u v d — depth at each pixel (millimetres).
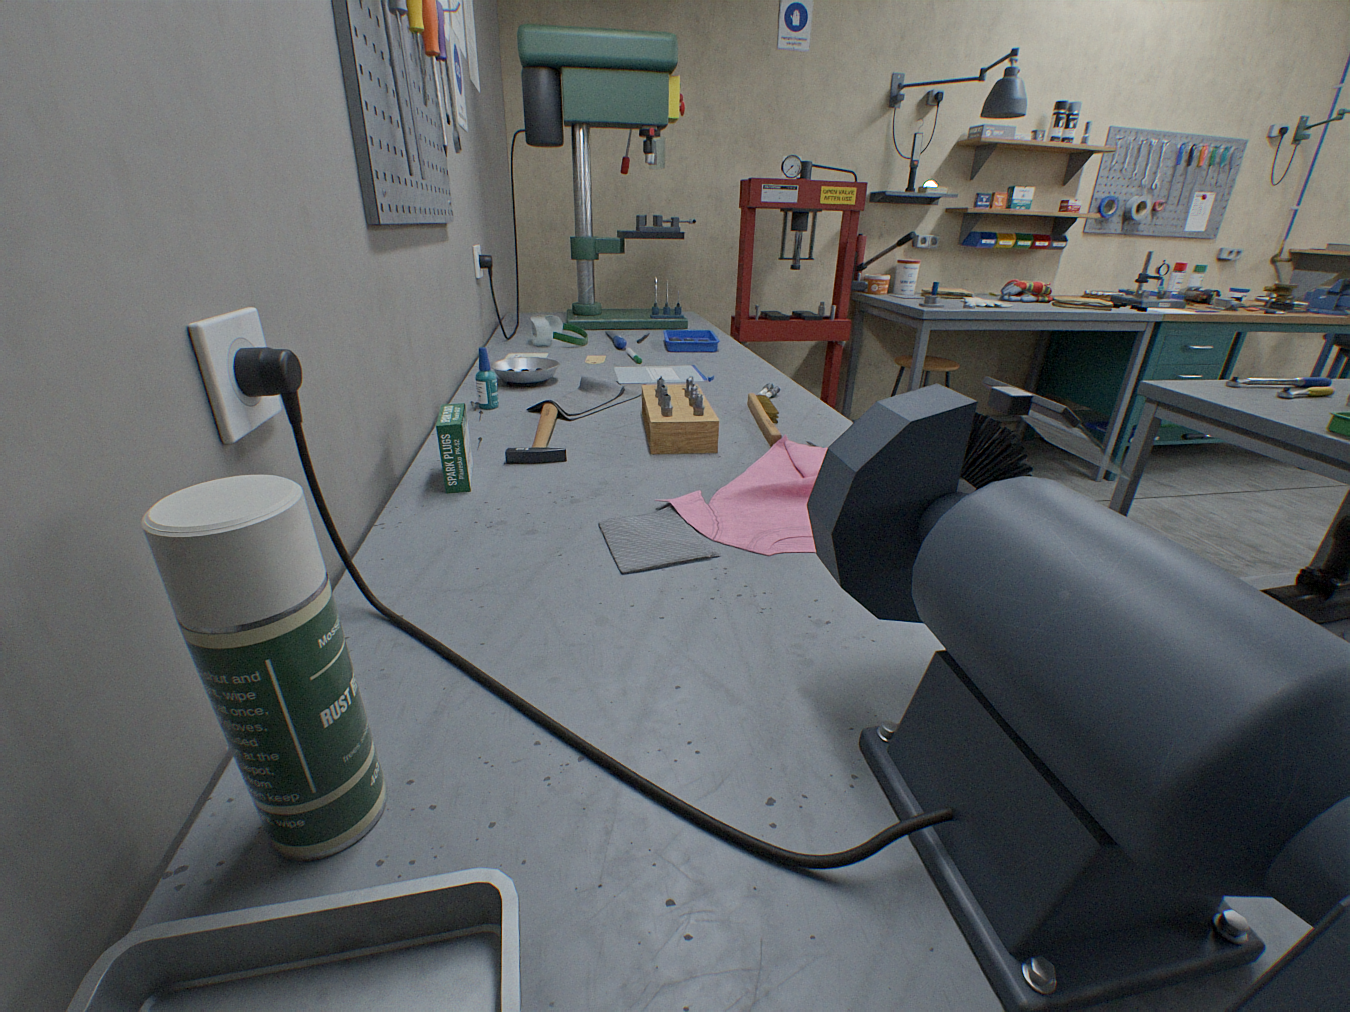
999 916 281
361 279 719
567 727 419
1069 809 256
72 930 265
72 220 290
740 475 840
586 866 327
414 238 982
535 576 596
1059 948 275
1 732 240
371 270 757
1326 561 1682
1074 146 2944
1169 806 199
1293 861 183
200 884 310
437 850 333
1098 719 226
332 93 644
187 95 386
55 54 279
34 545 262
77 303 292
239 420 423
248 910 262
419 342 986
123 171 326
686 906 308
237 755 294
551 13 2548
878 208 3119
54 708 267
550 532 681
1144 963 268
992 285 3398
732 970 281
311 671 288
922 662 487
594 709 435
